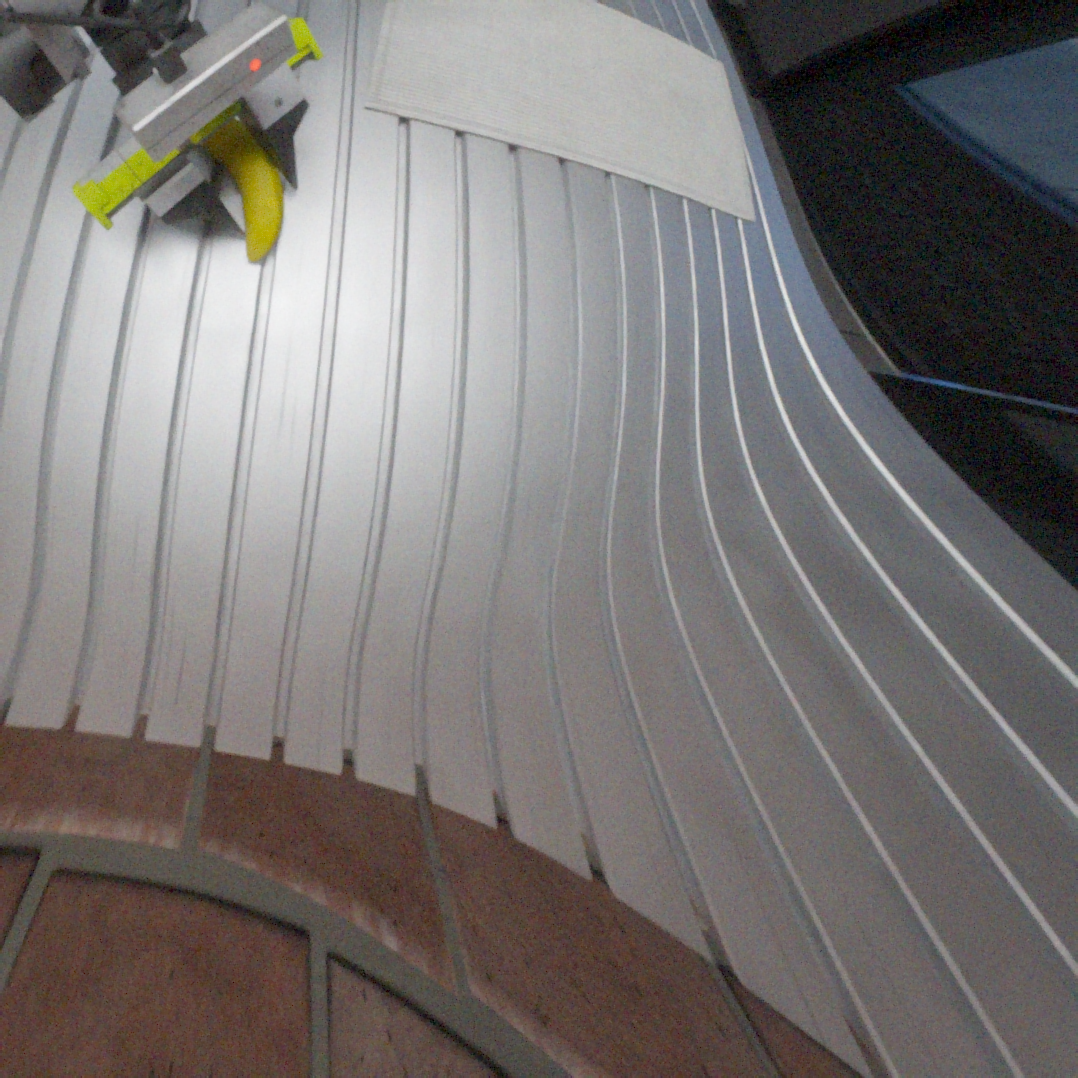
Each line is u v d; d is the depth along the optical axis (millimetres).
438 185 365
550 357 313
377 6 433
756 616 237
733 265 333
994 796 225
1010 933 213
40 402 301
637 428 286
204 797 299
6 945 259
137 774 304
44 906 265
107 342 320
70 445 290
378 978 263
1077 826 228
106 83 401
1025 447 808
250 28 212
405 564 259
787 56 1147
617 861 205
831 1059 310
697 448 275
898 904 216
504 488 278
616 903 313
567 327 321
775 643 234
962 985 208
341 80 401
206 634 237
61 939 258
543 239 348
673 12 455
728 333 309
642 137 379
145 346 319
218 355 318
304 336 323
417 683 231
